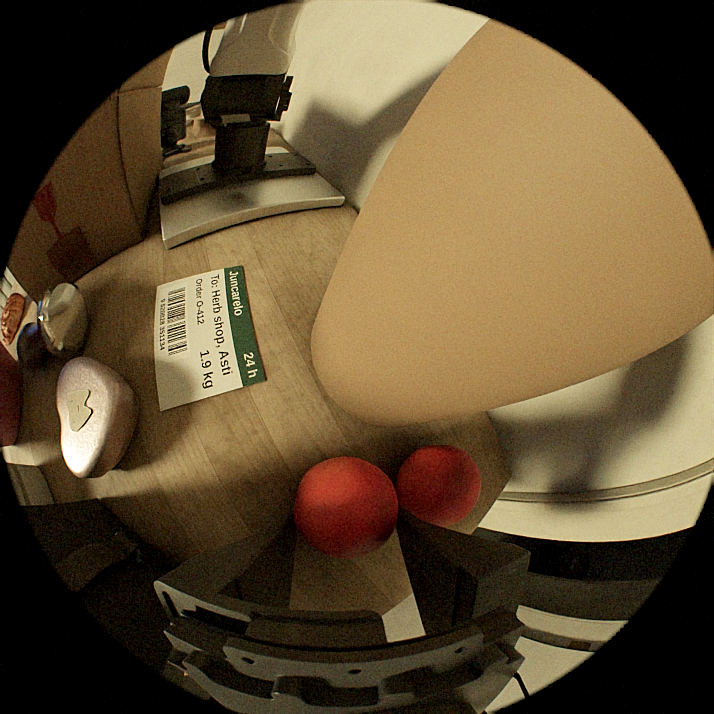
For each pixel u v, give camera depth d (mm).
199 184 130
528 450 177
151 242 118
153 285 112
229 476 101
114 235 81
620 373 83
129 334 95
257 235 163
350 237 76
